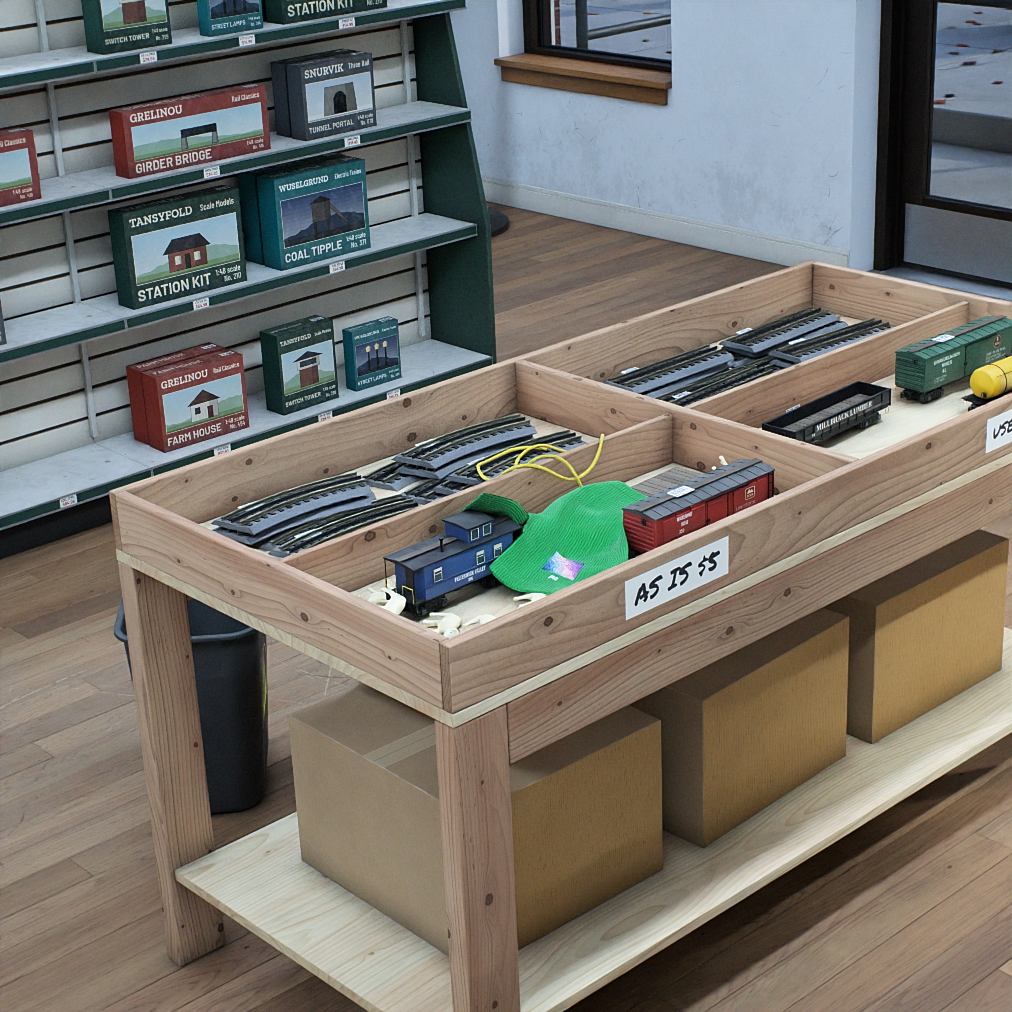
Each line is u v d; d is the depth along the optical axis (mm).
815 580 2809
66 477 4839
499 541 2665
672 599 2596
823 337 3539
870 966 3053
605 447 2987
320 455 3082
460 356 5600
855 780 3228
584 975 2767
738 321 3702
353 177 5178
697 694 2978
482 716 2401
